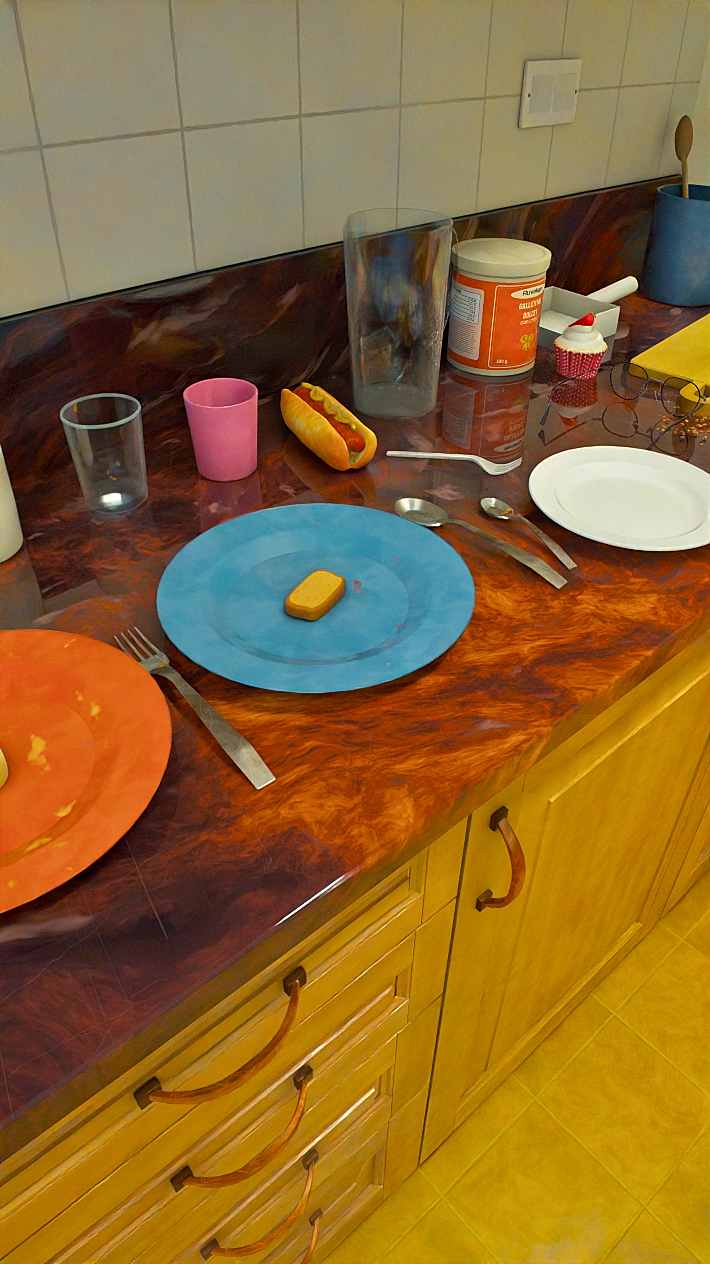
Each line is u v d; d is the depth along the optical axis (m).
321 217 0.985
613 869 1.000
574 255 1.317
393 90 0.964
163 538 0.788
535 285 1.042
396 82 0.961
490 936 0.801
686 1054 1.302
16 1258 0.495
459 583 0.702
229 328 0.962
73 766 0.560
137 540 0.785
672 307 1.342
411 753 0.581
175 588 0.692
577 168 1.241
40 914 0.479
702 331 1.207
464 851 0.659
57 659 0.624
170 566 0.714
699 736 0.971
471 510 0.834
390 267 1.078
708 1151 1.189
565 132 1.187
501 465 0.900
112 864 0.506
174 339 0.921
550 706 0.619
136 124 0.792
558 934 0.975
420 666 0.617
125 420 0.929
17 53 0.695
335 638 0.668
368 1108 0.830
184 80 0.801
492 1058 1.061
